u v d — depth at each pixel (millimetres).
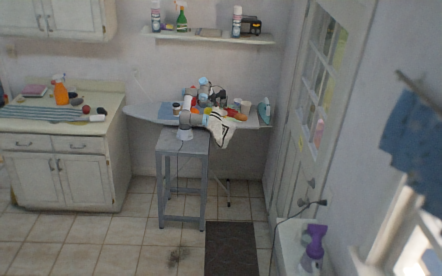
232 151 3421
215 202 3295
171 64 2923
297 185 2305
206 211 3189
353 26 1504
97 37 2462
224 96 2593
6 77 2936
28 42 2795
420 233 1105
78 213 3058
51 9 2358
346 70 1558
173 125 2765
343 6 1631
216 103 2685
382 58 1232
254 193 3439
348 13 1567
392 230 1171
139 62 2907
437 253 983
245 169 3546
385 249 1223
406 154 949
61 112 2663
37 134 2533
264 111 2905
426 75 978
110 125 2623
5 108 2651
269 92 3085
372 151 1273
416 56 1030
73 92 2860
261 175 3580
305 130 2225
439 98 918
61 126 2525
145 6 2668
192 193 3375
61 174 2727
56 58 2872
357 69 1423
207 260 2740
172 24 2685
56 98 2733
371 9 1302
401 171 972
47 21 2357
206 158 2561
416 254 1217
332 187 1652
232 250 2837
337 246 1557
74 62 2894
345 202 1492
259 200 3361
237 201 3327
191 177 3567
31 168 2697
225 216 3154
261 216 3186
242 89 3063
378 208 1179
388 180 1124
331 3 1797
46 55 2856
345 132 1529
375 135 1256
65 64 2901
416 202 1078
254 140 3357
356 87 1437
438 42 933
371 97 1301
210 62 2922
